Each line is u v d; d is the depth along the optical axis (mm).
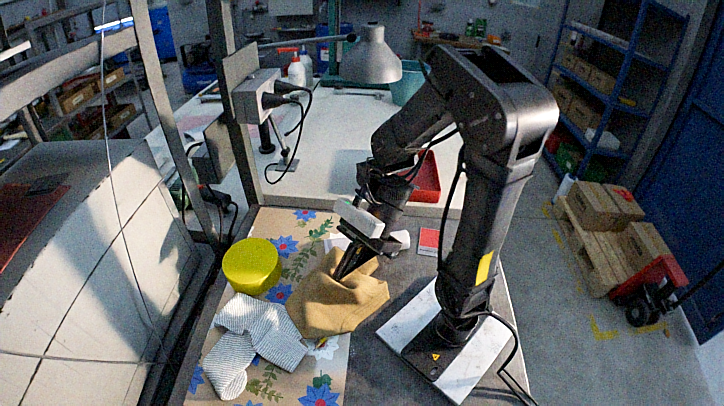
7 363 141
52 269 227
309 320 465
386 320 505
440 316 440
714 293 1053
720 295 1004
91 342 276
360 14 2897
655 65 1327
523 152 266
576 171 1869
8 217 239
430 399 397
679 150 1447
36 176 315
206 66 2874
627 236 1512
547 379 1112
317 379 415
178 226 512
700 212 1251
